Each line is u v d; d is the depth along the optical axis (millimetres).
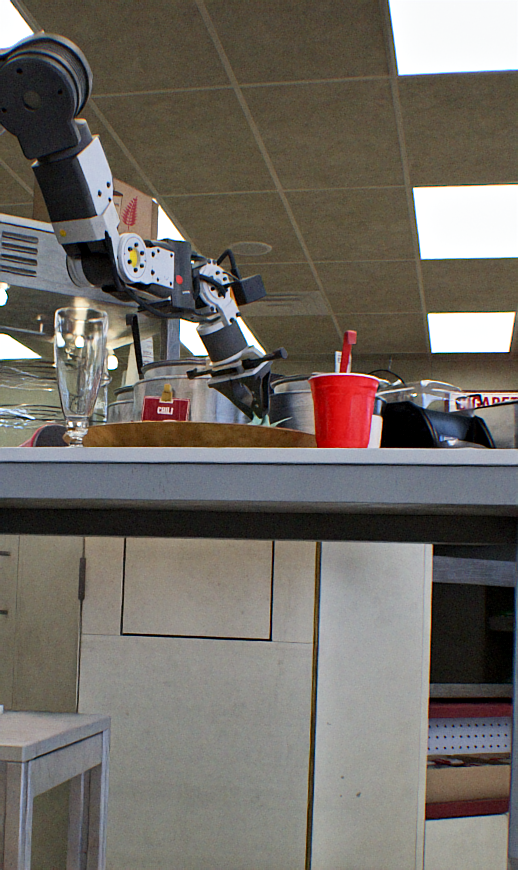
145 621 2400
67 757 1291
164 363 2707
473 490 1468
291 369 9910
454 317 8257
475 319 8280
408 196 5972
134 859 2367
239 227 6590
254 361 1675
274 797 2307
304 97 4893
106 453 1579
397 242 6714
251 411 1727
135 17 4280
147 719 2382
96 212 1414
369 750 2363
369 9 4136
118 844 2377
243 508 2142
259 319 8585
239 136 5333
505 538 2085
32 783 1144
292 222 6459
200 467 1556
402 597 2420
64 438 1839
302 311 8200
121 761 2388
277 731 2315
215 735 2345
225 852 2322
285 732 2311
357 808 2343
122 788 2384
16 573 2702
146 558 2409
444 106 4900
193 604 2378
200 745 2351
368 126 5150
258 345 9377
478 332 8637
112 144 5488
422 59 4485
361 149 5410
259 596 2346
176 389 2668
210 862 2328
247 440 1670
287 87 4807
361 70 4617
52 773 1228
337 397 1658
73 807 1468
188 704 2363
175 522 2235
